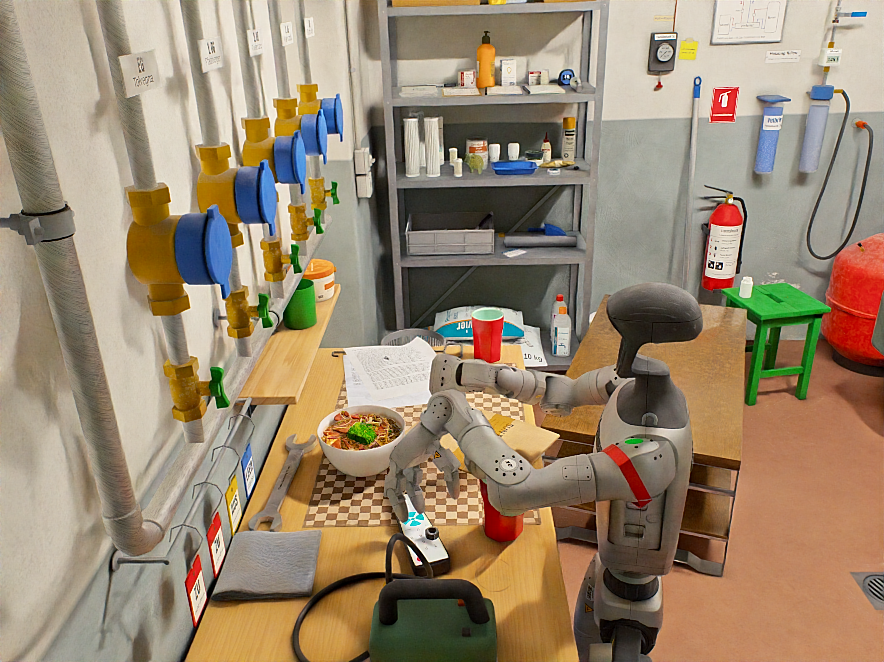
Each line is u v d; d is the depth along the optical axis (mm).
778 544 2539
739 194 3660
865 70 3423
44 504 740
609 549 1212
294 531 1303
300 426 1617
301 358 1469
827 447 3054
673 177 3628
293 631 1092
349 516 1334
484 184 3238
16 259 700
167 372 837
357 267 3035
